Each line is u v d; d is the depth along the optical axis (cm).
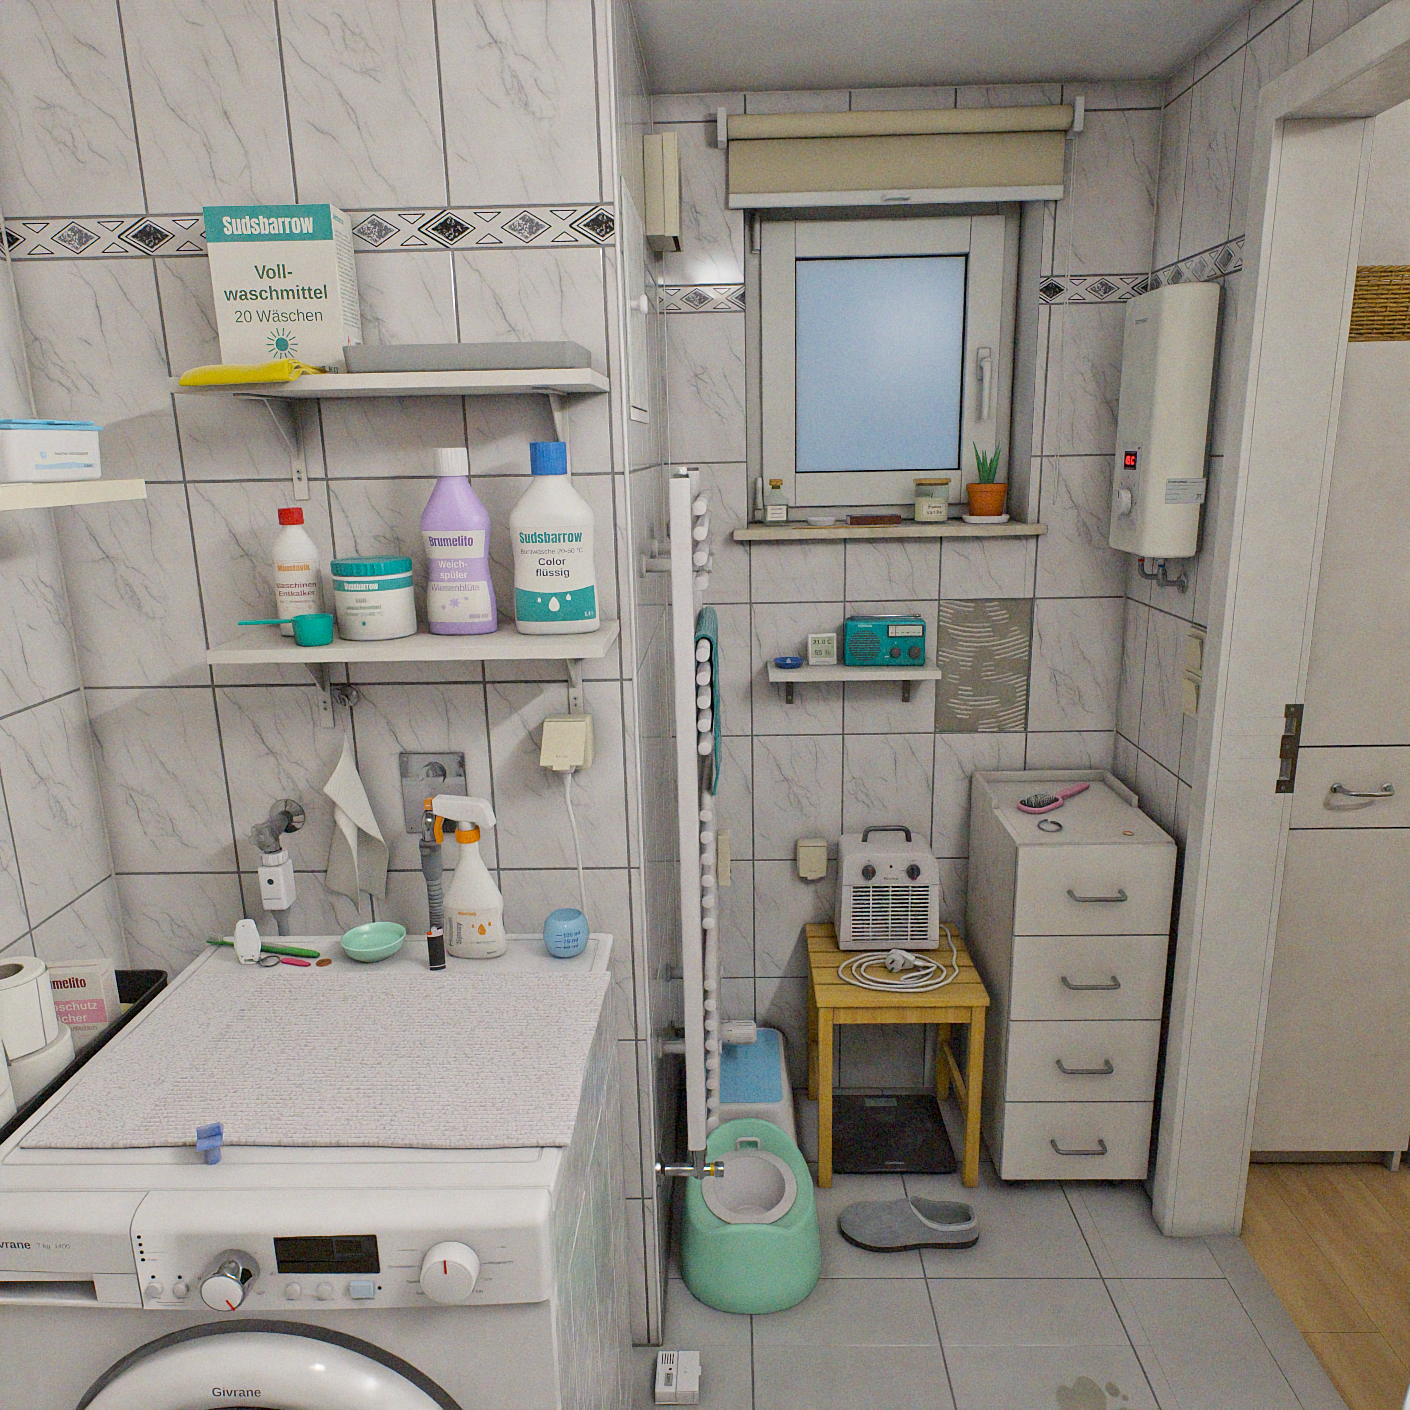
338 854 163.0
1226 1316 189.8
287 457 150.0
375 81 138.0
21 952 144.9
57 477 120.4
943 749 237.3
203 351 146.7
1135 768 223.8
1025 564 226.9
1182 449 185.7
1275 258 165.0
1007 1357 182.2
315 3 136.0
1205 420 184.5
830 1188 224.2
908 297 231.1
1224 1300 193.3
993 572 227.4
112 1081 119.6
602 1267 137.2
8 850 142.6
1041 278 212.9
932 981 217.8
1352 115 159.0
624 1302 161.7
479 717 158.8
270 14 136.4
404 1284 100.5
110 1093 117.4
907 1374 179.3
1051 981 204.9
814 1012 248.5
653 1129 175.6
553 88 137.8
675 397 219.9
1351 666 197.8
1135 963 203.6
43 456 117.9
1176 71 198.4
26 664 146.7
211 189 141.6
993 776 235.3
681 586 159.4
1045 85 204.4
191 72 138.3
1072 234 210.8
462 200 141.3
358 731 159.7
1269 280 165.8
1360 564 193.2
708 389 219.4
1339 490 190.1
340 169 140.7
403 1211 99.8
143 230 143.1
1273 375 169.2
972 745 236.9
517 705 158.2
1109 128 206.0
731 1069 234.5
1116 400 218.3
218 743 160.6
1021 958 203.8
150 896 167.1
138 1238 99.5
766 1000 253.5
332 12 136.2
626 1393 162.6
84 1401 107.0
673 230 189.4
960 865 244.0
